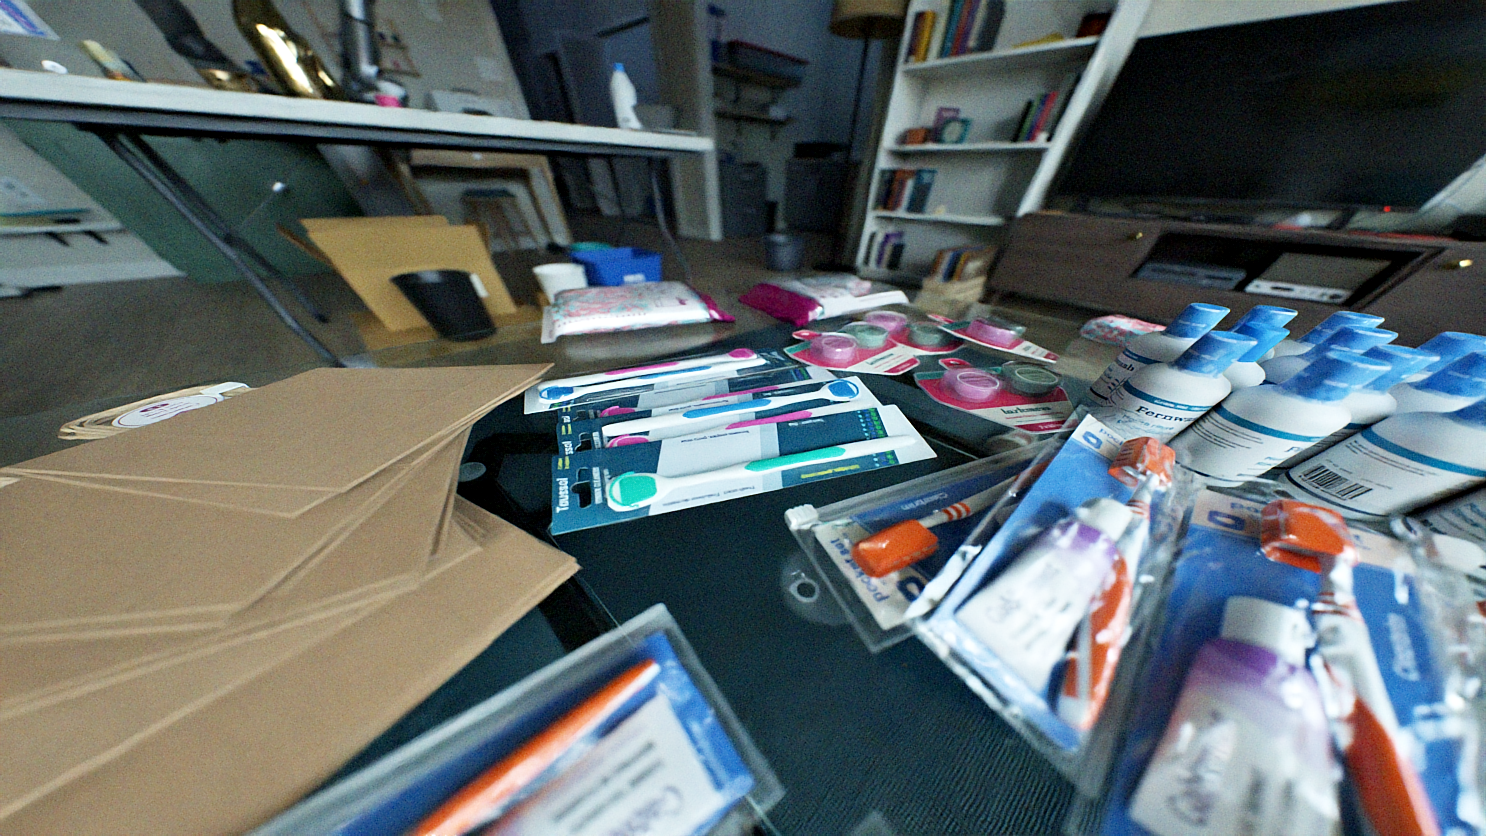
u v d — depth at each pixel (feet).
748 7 9.518
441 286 3.638
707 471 0.704
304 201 5.969
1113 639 0.416
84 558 0.472
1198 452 0.729
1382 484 0.626
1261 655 0.377
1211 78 3.913
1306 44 3.490
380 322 4.611
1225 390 0.680
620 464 0.692
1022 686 0.395
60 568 0.460
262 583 0.428
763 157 12.225
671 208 18.659
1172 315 4.595
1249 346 0.639
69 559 0.472
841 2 5.166
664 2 8.172
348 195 6.226
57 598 0.421
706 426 0.831
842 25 5.775
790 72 11.191
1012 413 0.952
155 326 4.377
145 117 2.242
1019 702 0.385
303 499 0.540
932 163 6.405
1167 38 3.956
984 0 4.484
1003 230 6.255
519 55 19.990
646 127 4.274
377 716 0.386
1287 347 0.860
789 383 1.018
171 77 5.355
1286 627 0.394
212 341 4.062
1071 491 0.589
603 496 0.644
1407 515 0.654
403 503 0.562
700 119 9.167
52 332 4.149
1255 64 3.710
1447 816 0.308
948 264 5.177
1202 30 3.799
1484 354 0.616
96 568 0.457
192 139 5.008
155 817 0.322
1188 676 0.394
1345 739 0.342
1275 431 0.636
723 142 11.084
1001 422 0.915
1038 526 0.529
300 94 3.300
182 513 0.541
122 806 0.327
